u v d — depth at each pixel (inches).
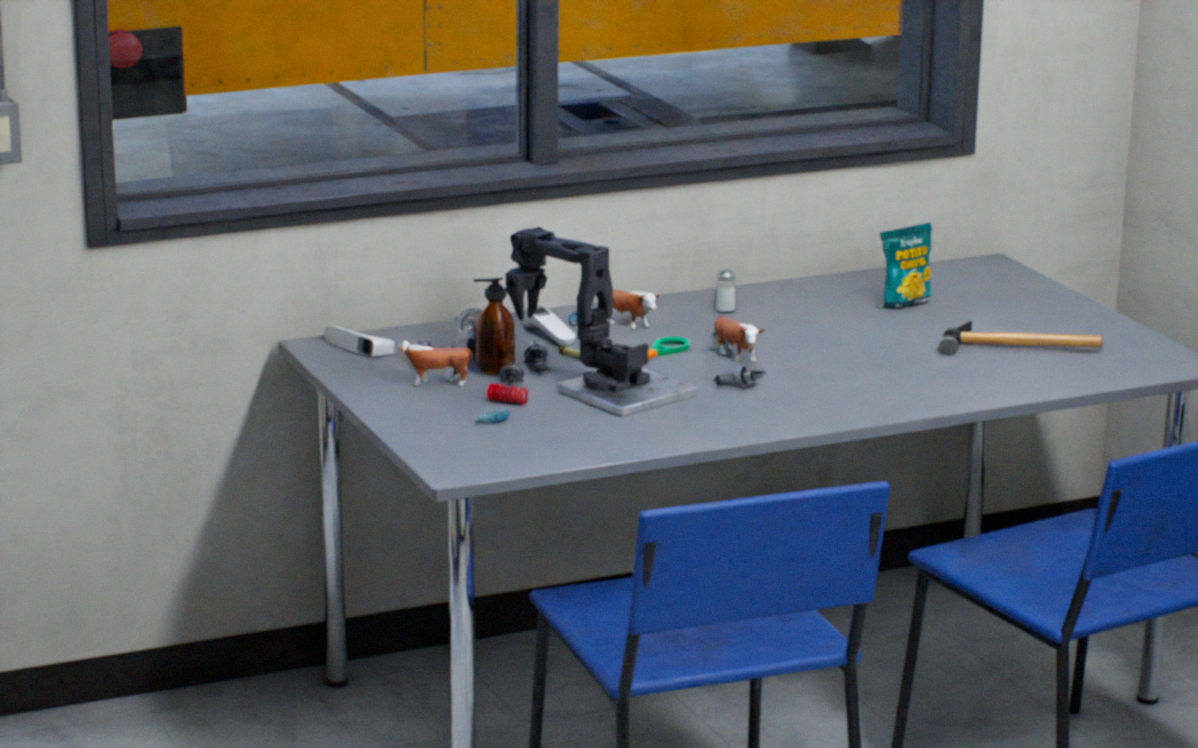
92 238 190.42
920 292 207.53
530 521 213.42
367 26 288.09
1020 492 231.73
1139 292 225.32
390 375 191.65
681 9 302.03
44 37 184.40
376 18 288.17
